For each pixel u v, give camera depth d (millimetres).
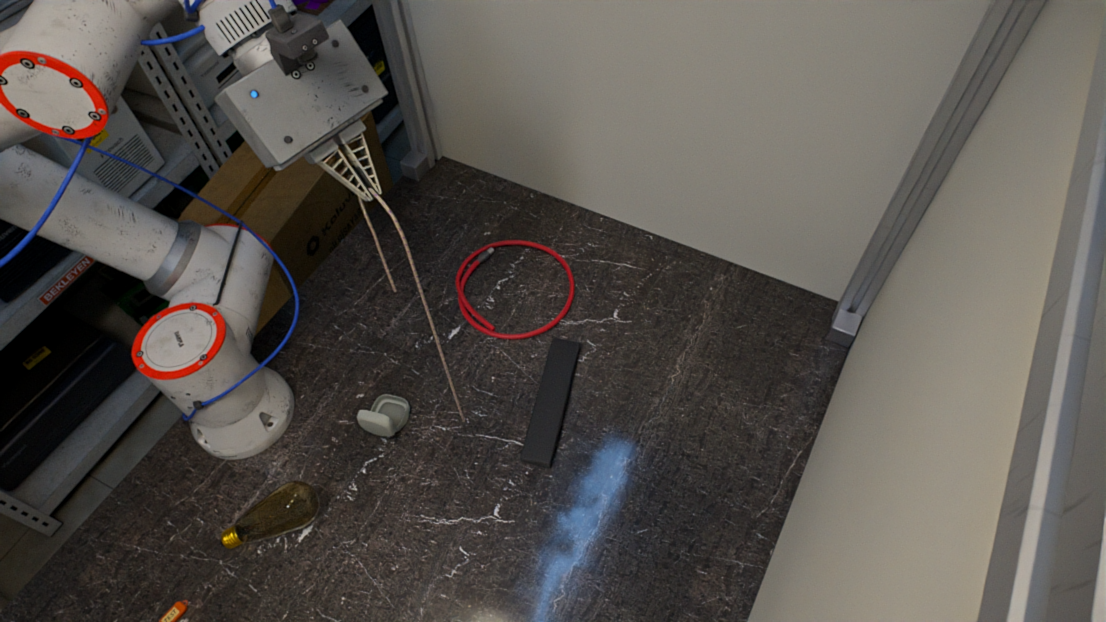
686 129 1020
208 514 982
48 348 1758
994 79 718
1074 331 144
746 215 1088
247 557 944
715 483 967
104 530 977
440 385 1080
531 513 957
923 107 819
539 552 927
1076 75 414
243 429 993
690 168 1073
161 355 883
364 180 682
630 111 1048
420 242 1249
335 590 913
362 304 1177
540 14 997
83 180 882
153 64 1535
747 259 1160
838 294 1116
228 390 923
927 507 337
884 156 892
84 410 1777
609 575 905
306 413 1065
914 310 628
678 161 1074
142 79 1785
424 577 916
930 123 814
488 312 1154
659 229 1215
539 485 979
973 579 248
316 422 1055
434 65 1189
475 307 1161
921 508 346
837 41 811
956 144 790
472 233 1254
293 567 933
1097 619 93
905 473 408
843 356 1070
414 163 1314
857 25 786
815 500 730
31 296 1476
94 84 531
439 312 1159
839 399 917
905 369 548
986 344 358
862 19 779
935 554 298
